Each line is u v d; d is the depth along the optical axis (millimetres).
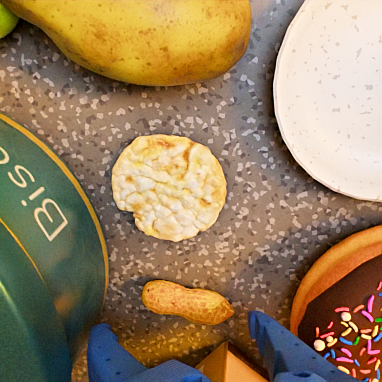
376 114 173
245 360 225
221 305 206
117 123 191
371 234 178
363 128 175
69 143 197
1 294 122
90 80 185
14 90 190
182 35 135
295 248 204
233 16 138
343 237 199
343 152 179
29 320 127
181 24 134
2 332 126
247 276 212
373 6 159
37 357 130
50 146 198
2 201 148
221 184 191
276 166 190
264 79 177
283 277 210
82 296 178
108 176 201
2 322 125
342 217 196
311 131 176
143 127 190
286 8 167
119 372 147
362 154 179
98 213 208
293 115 171
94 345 165
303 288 191
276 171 191
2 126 180
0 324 125
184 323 227
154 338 233
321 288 178
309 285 188
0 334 127
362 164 179
